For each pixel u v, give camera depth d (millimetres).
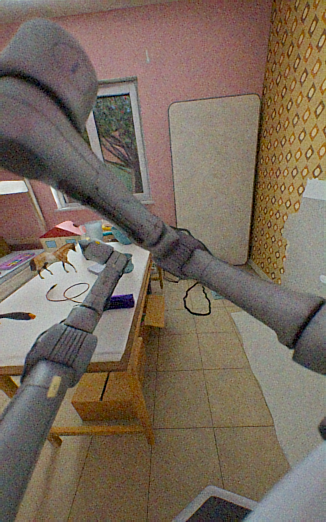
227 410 965
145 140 1978
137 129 1985
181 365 1214
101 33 1614
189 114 1773
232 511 534
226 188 2030
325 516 85
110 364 429
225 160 1922
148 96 1808
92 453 855
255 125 1798
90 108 198
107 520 683
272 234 1804
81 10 1533
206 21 1575
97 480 776
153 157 2052
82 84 178
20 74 151
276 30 1499
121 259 601
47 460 846
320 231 1212
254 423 907
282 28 1425
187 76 1738
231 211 2129
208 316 1606
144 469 795
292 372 1113
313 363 223
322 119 1128
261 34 1607
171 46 1647
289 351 1238
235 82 1754
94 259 583
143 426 777
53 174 180
